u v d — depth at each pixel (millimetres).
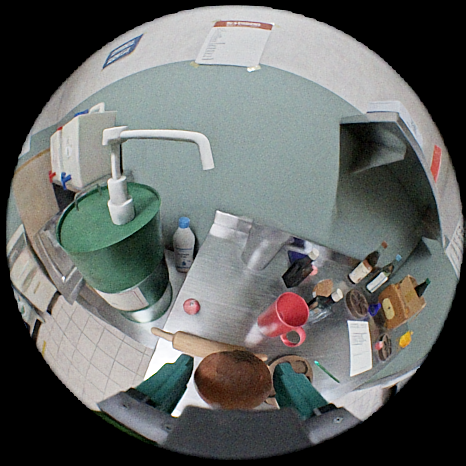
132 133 126
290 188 440
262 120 324
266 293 357
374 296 417
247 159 409
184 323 244
